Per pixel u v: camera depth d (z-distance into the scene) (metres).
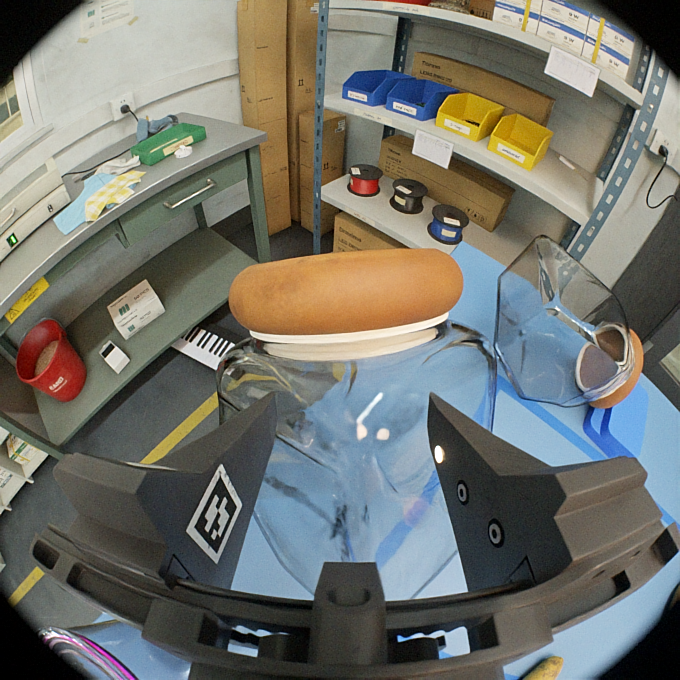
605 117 0.583
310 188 1.489
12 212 0.459
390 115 0.722
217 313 1.391
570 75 0.348
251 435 0.097
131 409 1.110
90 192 0.594
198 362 1.252
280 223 1.678
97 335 1.079
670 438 0.318
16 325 0.859
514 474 0.063
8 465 0.714
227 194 1.502
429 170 1.042
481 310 0.430
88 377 0.976
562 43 0.338
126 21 0.487
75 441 0.994
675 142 0.420
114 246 1.145
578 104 0.625
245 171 0.861
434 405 0.111
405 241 0.986
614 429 0.295
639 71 0.344
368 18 0.814
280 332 0.122
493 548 0.065
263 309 0.117
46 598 0.545
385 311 0.111
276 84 1.041
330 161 1.361
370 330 0.117
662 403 0.355
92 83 0.595
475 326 0.414
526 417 0.344
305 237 1.696
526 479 0.056
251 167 0.867
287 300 0.112
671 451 0.305
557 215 0.963
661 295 0.497
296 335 0.121
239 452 0.089
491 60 0.717
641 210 0.683
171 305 1.179
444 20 0.451
